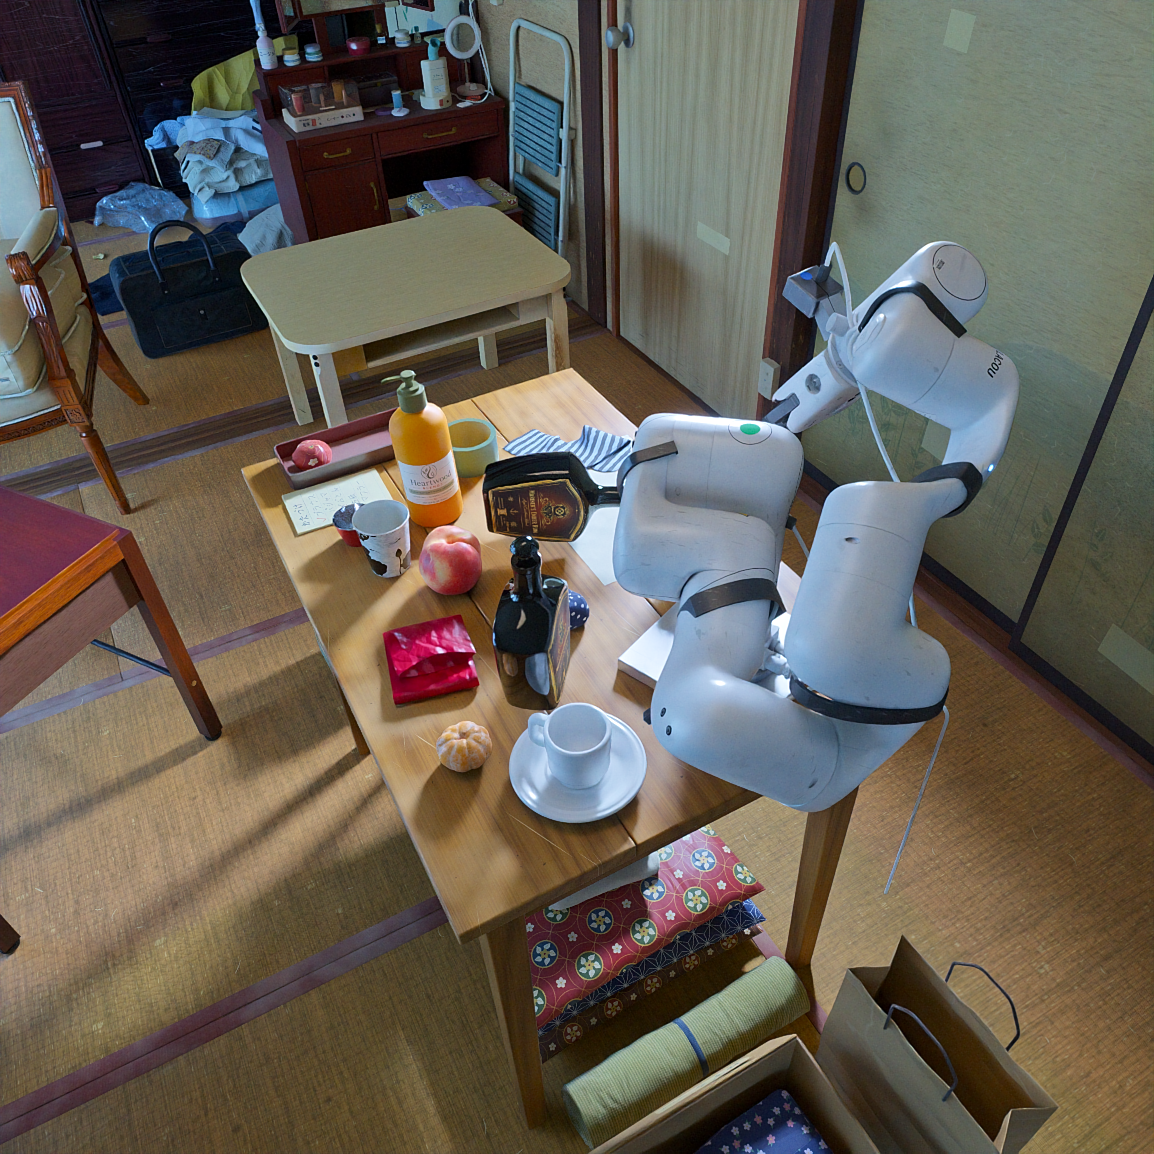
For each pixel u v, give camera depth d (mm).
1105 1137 1366
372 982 1580
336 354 2244
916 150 1878
